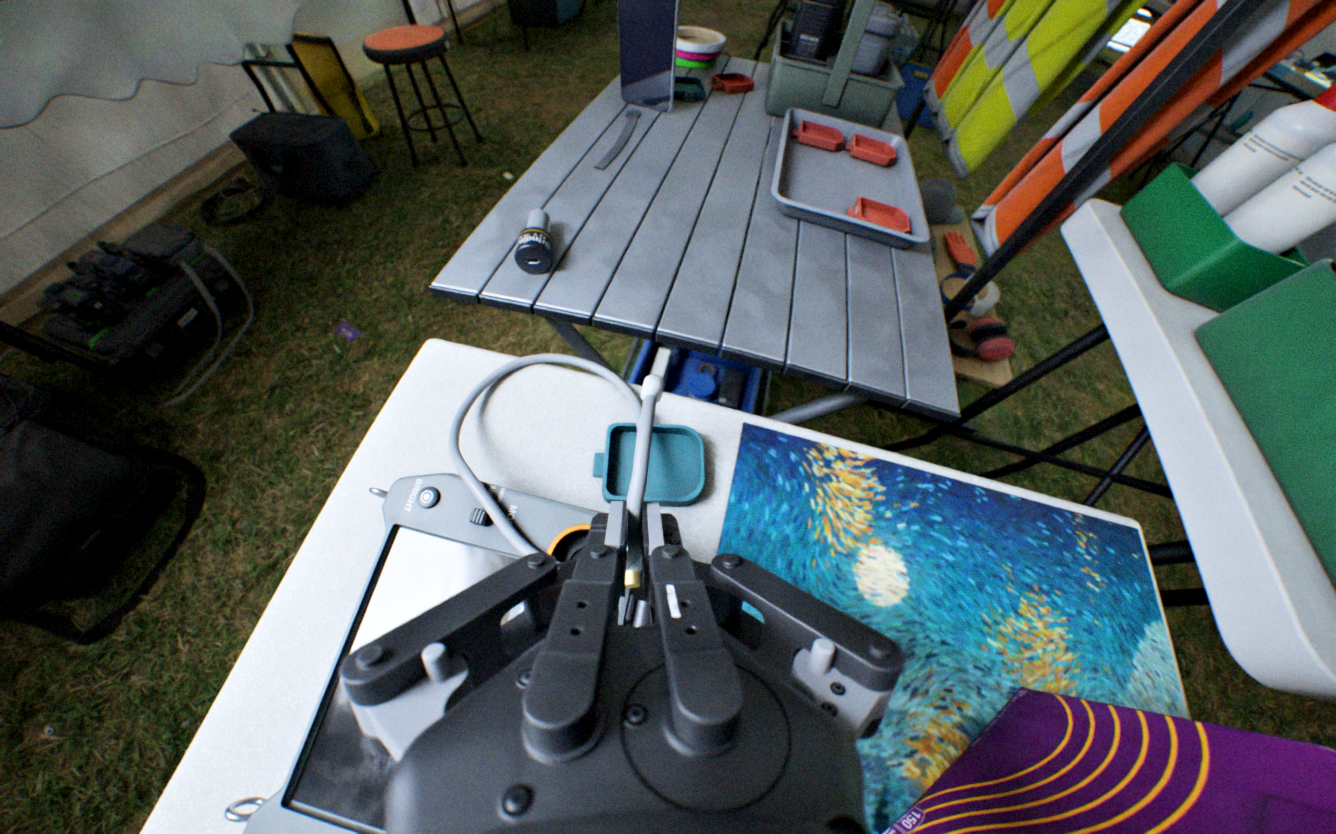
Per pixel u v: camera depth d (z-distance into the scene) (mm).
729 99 496
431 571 173
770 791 52
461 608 87
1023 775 136
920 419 1113
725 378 1074
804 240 352
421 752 54
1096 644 203
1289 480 240
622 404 257
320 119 1263
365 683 64
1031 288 1478
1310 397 236
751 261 331
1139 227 393
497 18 2531
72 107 986
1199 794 96
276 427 952
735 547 220
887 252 357
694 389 1016
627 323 288
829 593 211
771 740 60
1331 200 253
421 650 73
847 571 217
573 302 295
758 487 237
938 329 315
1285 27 321
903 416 1094
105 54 708
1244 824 85
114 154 1106
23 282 989
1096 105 491
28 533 591
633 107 462
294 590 189
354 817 127
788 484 239
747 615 118
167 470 869
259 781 149
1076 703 156
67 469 637
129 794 574
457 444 206
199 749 152
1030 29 628
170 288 934
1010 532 234
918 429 1097
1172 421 298
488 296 292
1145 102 387
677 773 55
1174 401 300
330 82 1372
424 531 180
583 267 313
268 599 764
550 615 108
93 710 627
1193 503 270
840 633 85
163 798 142
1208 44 330
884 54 441
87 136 1034
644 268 316
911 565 220
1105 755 124
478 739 57
